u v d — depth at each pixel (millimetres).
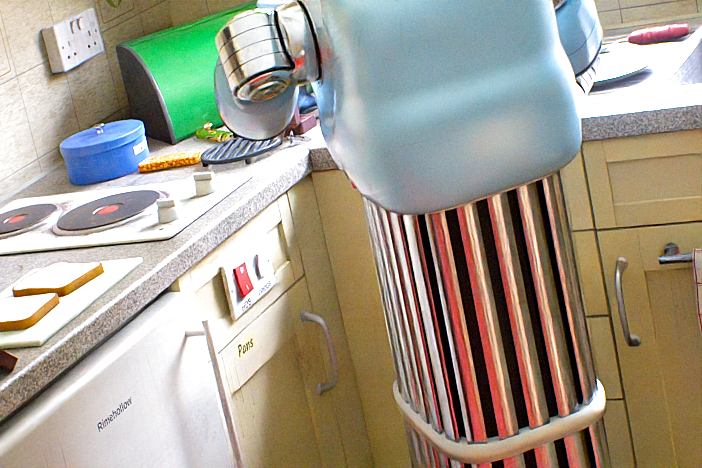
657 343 2834
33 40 3254
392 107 2158
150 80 3237
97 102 3431
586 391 2330
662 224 2763
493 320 2258
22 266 2679
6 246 2795
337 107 2277
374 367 3067
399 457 3107
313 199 2994
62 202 2988
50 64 3295
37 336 2297
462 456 2309
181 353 2523
